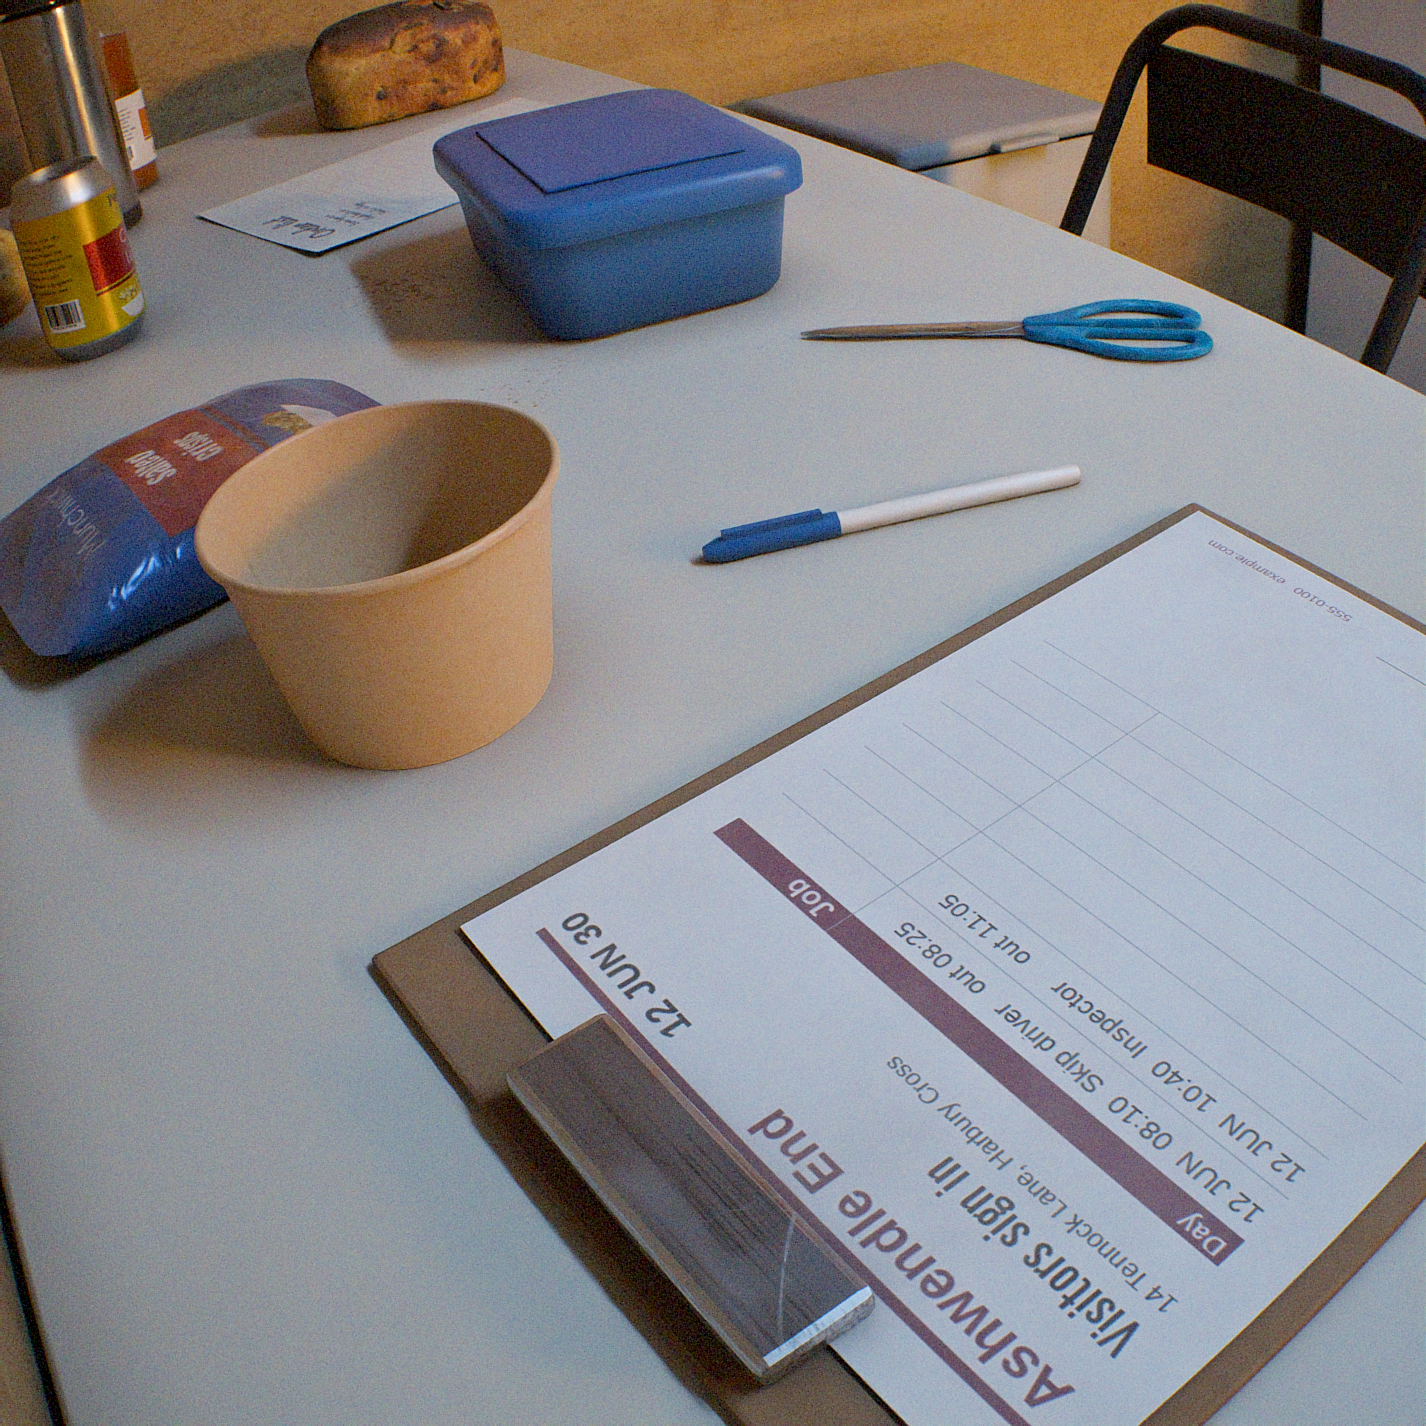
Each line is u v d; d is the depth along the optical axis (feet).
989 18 5.311
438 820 1.345
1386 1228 0.886
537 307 2.159
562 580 1.649
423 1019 1.137
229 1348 0.914
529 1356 0.904
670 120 2.310
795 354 2.071
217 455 1.745
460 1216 1.000
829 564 1.621
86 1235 0.993
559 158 2.188
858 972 1.131
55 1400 0.916
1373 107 5.906
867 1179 0.979
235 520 1.419
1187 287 2.182
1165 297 2.153
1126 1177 0.952
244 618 1.323
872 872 1.216
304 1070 1.119
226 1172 1.040
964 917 1.165
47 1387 0.915
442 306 2.384
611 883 1.234
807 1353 0.853
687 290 2.179
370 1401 0.879
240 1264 0.972
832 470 1.788
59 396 2.336
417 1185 1.024
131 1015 1.177
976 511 1.682
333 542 1.543
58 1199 1.021
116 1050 1.146
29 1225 1.000
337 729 1.378
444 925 1.219
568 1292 0.944
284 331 2.399
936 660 1.443
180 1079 1.117
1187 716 1.332
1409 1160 0.926
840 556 1.631
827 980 1.128
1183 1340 0.843
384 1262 0.971
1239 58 6.091
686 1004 1.122
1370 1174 0.919
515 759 1.405
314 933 1.242
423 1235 0.988
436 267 2.553
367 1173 1.035
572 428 1.950
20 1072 1.129
